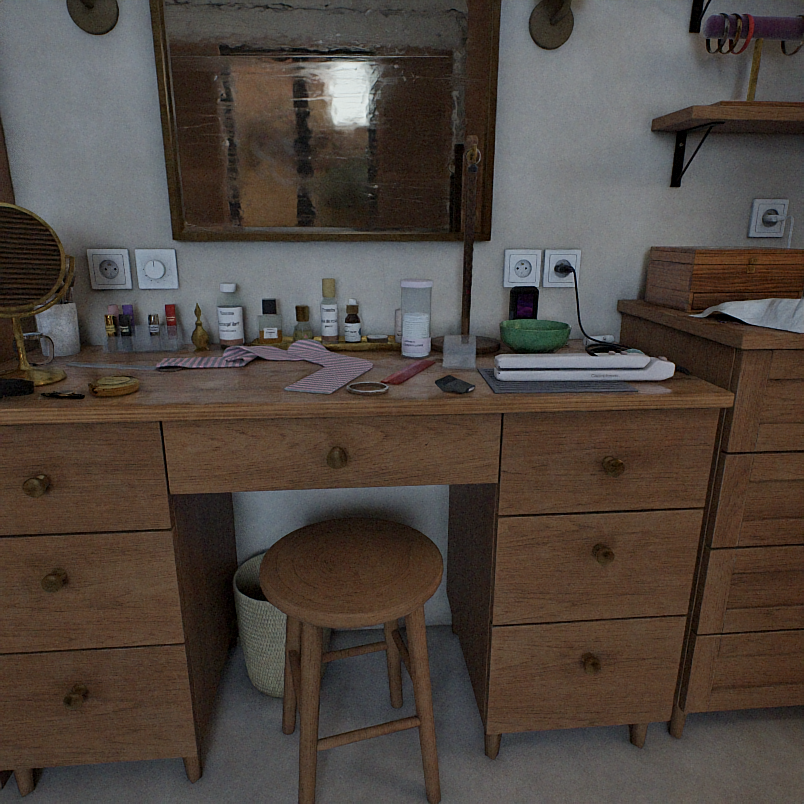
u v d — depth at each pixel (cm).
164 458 91.3
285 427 91.3
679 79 125.9
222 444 91.1
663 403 94.0
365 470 94.5
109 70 115.7
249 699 133.1
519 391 94.0
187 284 128.1
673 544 103.7
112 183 121.3
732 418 99.8
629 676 110.8
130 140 119.4
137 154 120.2
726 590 109.3
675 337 116.4
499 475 97.5
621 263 135.7
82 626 97.4
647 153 129.5
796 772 116.0
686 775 115.3
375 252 129.9
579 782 113.7
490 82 120.0
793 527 106.8
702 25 123.4
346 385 98.1
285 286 130.2
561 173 129.0
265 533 146.1
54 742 103.1
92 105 117.1
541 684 109.5
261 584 98.9
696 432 98.1
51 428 88.0
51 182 120.2
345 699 133.3
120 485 91.4
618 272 136.2
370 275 131.2
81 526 92.6
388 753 119.7
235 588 128.9
